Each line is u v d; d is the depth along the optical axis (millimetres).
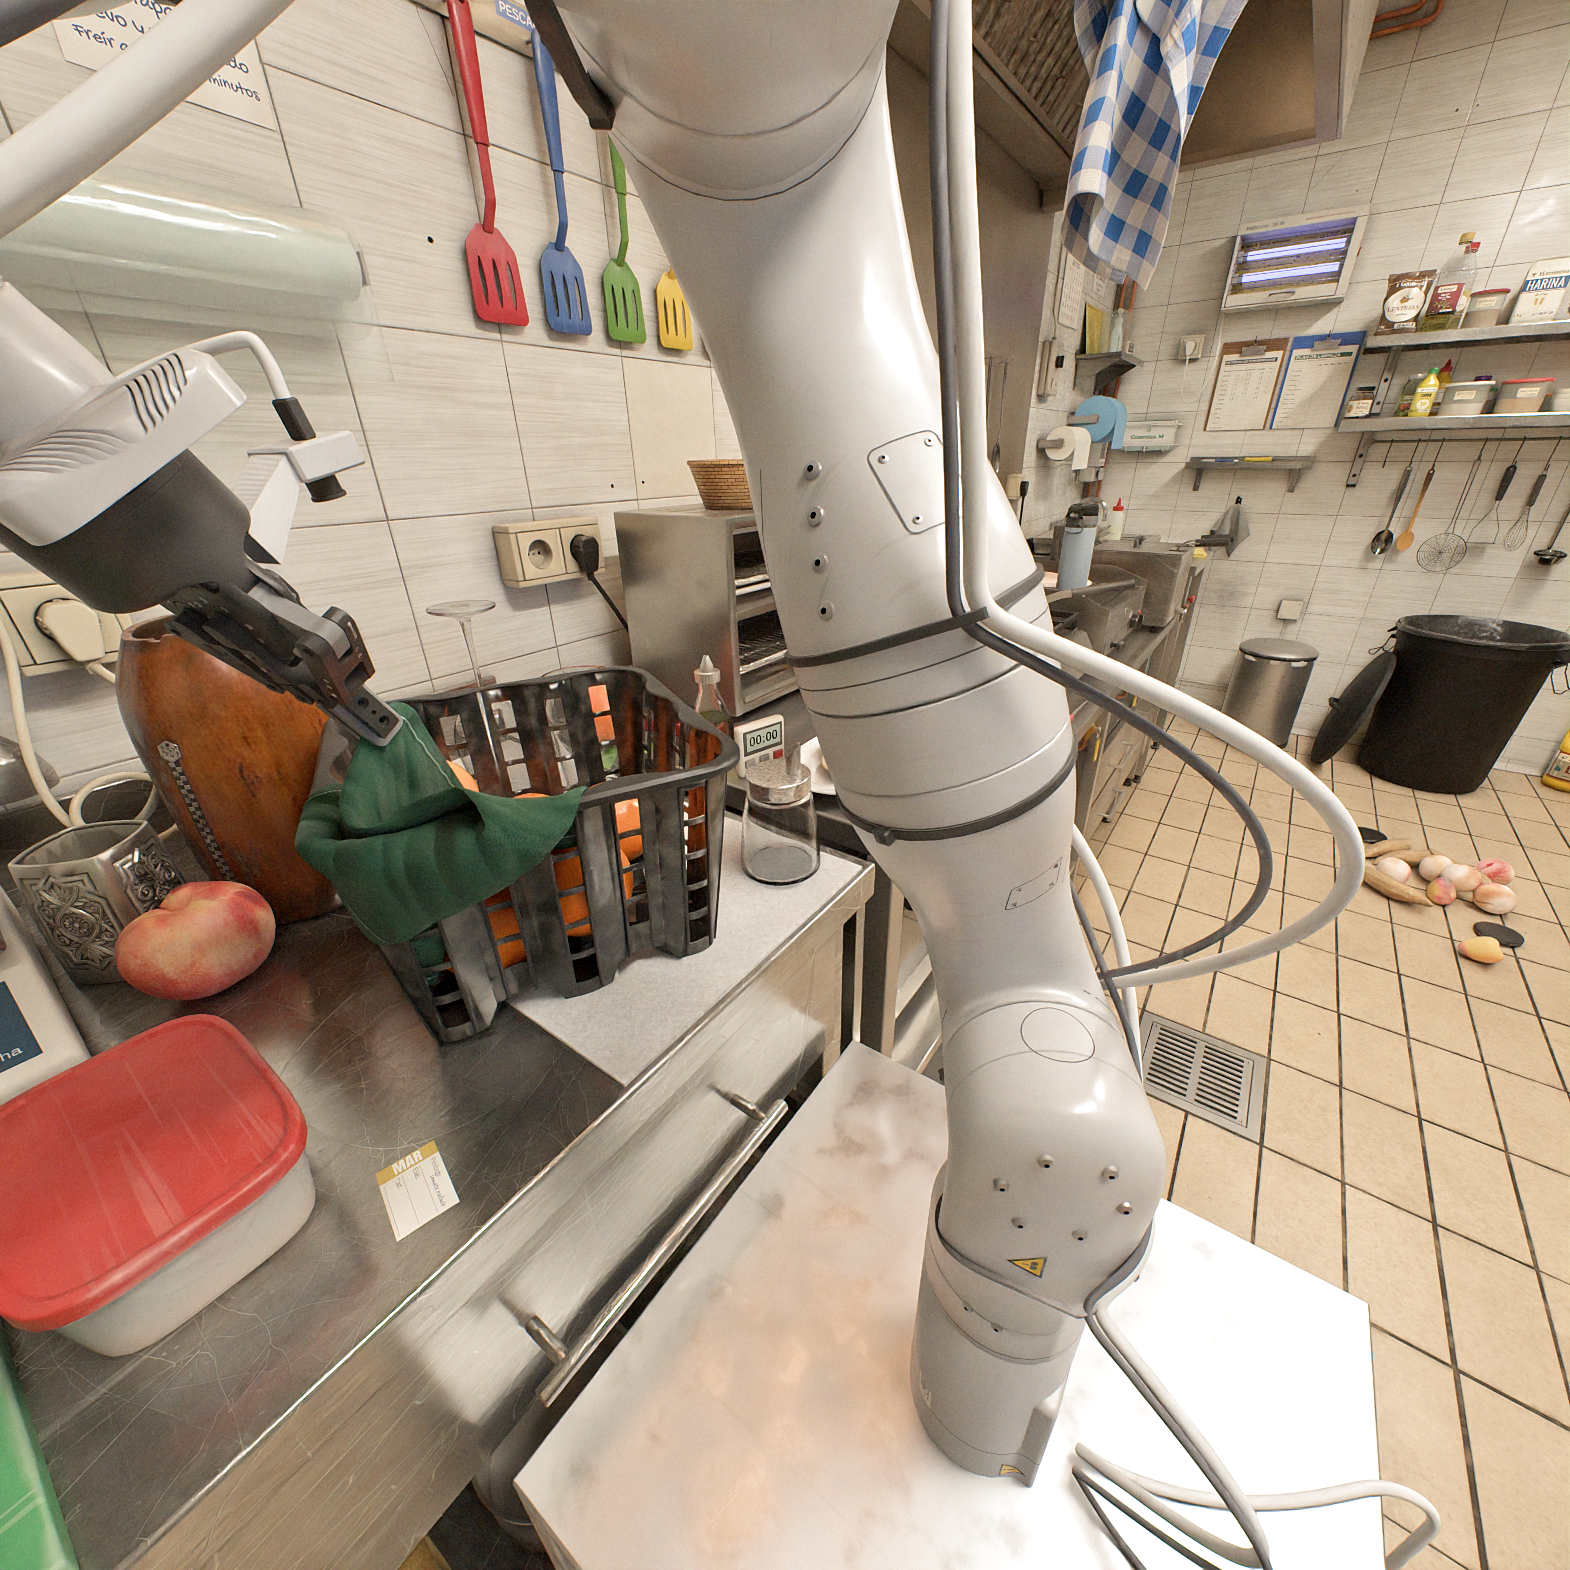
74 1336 289
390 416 786
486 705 619
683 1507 399
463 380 841
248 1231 355
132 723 499
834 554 205
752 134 167
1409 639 2501
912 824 226
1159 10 783
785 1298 497
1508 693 2348
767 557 229
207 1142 339
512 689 626
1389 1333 1019
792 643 227
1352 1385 446
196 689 494
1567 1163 1253
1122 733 2077
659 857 483
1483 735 2432
